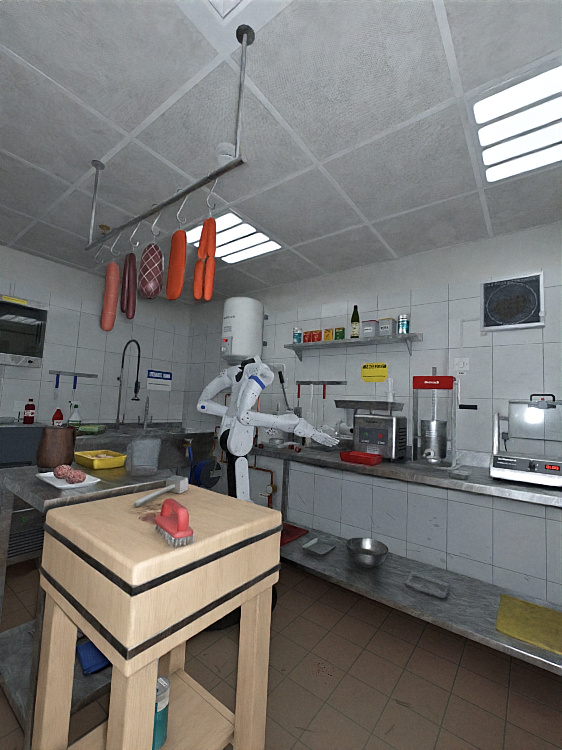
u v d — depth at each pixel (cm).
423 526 218.7
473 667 157.2
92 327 309.0
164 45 105.7
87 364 305.2
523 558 185.6
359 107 124.5
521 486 149.8
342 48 104.1
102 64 112.7
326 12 94.7
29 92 124.5
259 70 112.4
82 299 302.3
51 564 90.1
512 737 123.3
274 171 161.3
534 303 189.0
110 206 197.7
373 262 256.3
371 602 207.1
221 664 152.0
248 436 201.7
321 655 160.6
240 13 95.2
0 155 159.1
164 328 370.1
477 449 204.4
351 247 234.1
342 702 135.3
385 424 204.5
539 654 135.4
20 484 112.8
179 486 118.7
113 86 120.7
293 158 152.2
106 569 71.9
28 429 235.4
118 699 67.4
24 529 216.7
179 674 119.0
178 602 73.8
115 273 138.9
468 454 205.5
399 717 129.7
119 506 101.6
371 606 202.9
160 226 218.1
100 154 155.3
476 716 131.5
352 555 204.2
